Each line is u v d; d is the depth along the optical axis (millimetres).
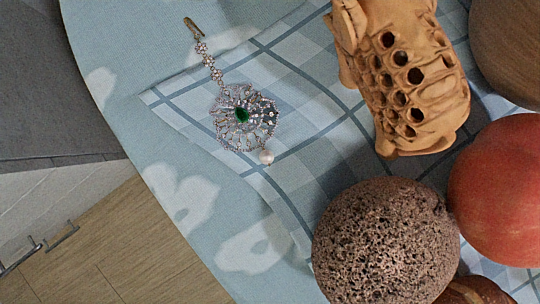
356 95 178
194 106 172
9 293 968
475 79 183
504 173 120
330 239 140
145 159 170
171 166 171
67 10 170
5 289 968
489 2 139
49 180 423
